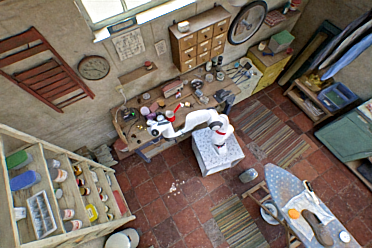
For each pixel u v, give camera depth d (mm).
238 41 2142
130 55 1630
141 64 1803
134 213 2440
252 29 2259
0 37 1071
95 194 1766
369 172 2356
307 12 2463
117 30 1380
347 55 1833
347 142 2278
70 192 1468
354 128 2105
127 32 1434
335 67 1994
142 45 1608
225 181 2555
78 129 2130
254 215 2359
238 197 2457
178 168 2661
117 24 1342
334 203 2370
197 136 2126
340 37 1814
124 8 1384
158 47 1719
